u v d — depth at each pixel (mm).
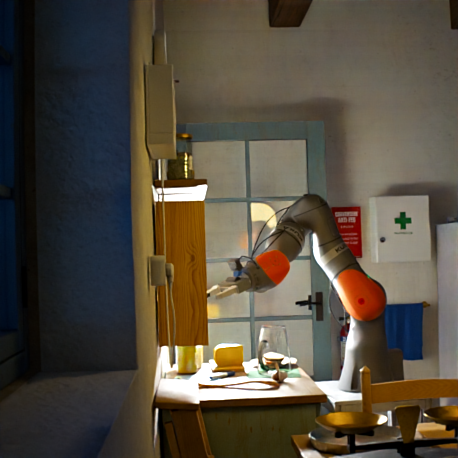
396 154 4571
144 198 2052
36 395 1276
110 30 1559
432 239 4567
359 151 4560
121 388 1342
